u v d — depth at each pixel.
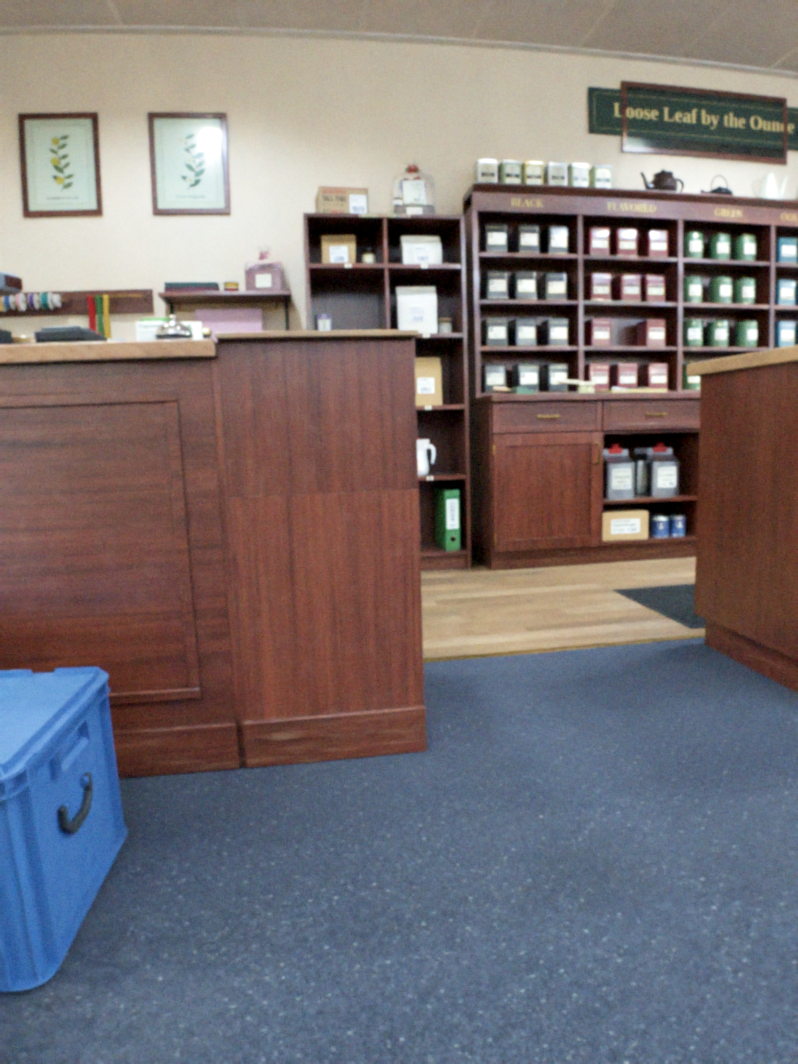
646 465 3.746
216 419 1.345
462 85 3.483
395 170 3.494
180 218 3.363
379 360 1.377
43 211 3.238
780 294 3.753
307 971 0.872
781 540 1.744
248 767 1.441
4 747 0.868
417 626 1.470
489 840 1.158
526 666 2.027
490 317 3.670
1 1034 0.762
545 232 3.522
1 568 1.317
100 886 1.051
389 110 3.445
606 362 3.810
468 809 1.260
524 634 2.348
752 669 1.917
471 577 3.301
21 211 3.237
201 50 3.259
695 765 1.385
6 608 1.329
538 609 2.671
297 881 1.062
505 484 3.351
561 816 1.223
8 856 0.810
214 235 3.401
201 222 3.382
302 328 3.537
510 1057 0.731
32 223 3.254
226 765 1.433
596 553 3.528
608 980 0.836
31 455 1.296
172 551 1.366
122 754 1.394
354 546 1.424
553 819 1.214
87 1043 0.755
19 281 1.355
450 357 3.628
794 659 1.740
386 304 3.257
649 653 2.099
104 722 1.134
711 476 2.042
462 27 3.291
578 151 3.629
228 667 1.418
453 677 1.957
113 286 3.359
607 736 1.540
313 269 3.207
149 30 3.175
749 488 1.865
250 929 0.953
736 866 1.049
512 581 3.183
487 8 3.124
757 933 0.899
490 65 3.490
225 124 3.314
